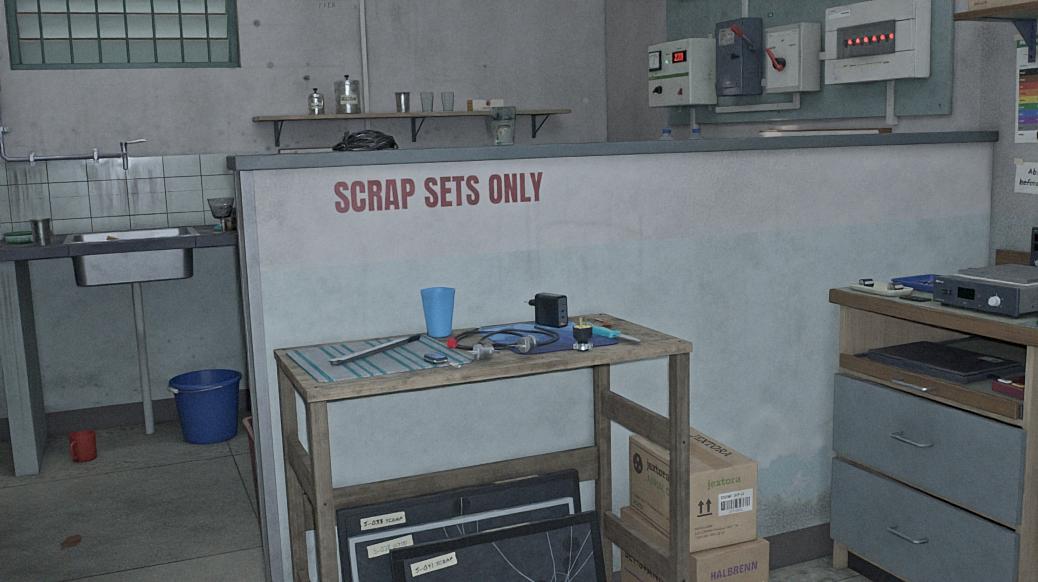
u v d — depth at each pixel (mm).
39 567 2703
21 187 3795
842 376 2442
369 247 2021
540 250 2174
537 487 2185
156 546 2834
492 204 2114
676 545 1968
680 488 1947
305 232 1965
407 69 4349
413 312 2077
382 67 4304
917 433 2218
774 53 3361
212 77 4032
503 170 2114
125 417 4078
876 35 2926
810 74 3256
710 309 2373
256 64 4094
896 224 2569
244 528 2954
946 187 2622
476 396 2161
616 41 4609
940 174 2607
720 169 2330
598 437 2261
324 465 1653
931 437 2179
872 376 2342
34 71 3768
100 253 3439
